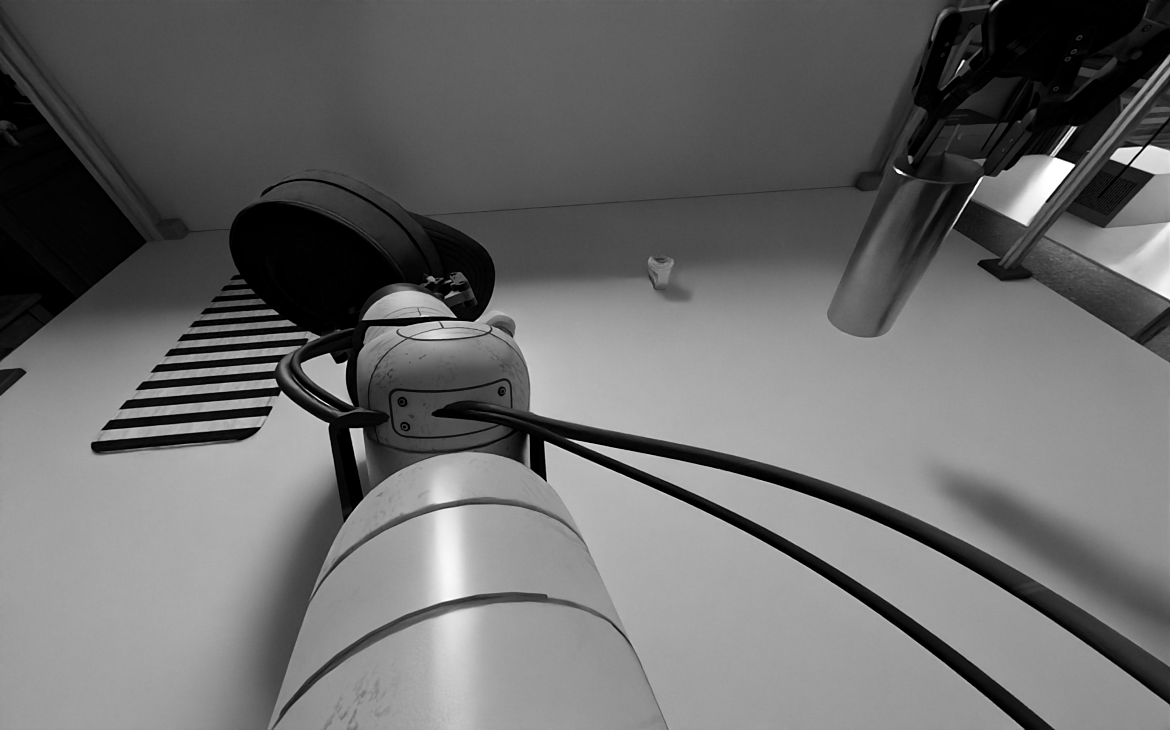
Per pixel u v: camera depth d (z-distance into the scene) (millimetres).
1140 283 1723
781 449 542
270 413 602
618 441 144
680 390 618
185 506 502
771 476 133
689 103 934
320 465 539
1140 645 386
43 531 483
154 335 732
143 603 427
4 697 375
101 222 1510
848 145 1042
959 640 391
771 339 693
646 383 629
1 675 386
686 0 806
